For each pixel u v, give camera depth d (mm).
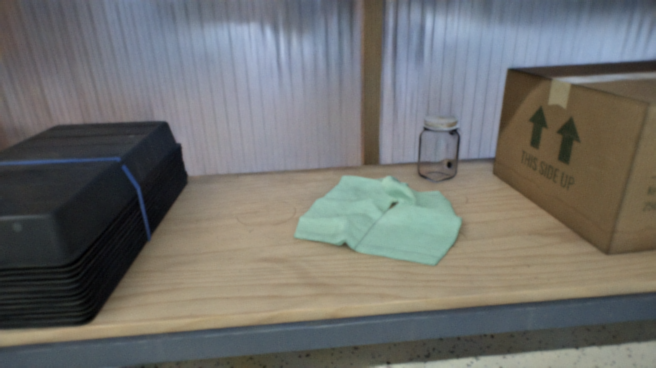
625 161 612
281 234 761
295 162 1644
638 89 642
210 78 3714
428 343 751
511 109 887
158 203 812
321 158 1677
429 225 743
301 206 864
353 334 579
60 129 889
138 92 3191
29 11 1388
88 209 585
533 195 837
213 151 1807
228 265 675
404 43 3970
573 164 719
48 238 515
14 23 1285
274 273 650
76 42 1623
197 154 1777
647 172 611
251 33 9971
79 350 552
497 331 599
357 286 613
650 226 651
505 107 909
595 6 10999
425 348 741
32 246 518
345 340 583
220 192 945
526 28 8251
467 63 4026
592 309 597
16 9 1376
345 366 710
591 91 665
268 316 570
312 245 722
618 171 626
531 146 830
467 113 2259
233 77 3722
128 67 4656
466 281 615
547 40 5851
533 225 760
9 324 558
